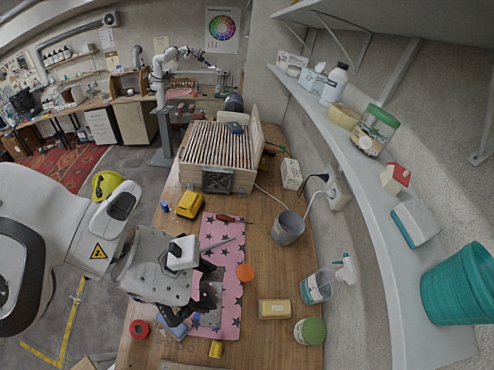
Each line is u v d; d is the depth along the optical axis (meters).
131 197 0.179
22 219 0.123
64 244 0.152
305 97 0.416
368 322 0.332
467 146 0.105
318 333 0.431
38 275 0.126
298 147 0.893
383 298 0.302
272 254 0.632
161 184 2.053
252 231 0.679
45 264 0.135
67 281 1.484
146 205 1.901
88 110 1.972
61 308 1.356
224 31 1.347
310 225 0.693
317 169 0.692
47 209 0.140
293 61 0.576
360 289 0.391
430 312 0.111
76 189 2.073
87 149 2.549
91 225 0.164
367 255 0.383
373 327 0.311
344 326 0.422
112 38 1.424
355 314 0.389
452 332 0.098
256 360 0.464
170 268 0.212
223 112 0.892
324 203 0.636
